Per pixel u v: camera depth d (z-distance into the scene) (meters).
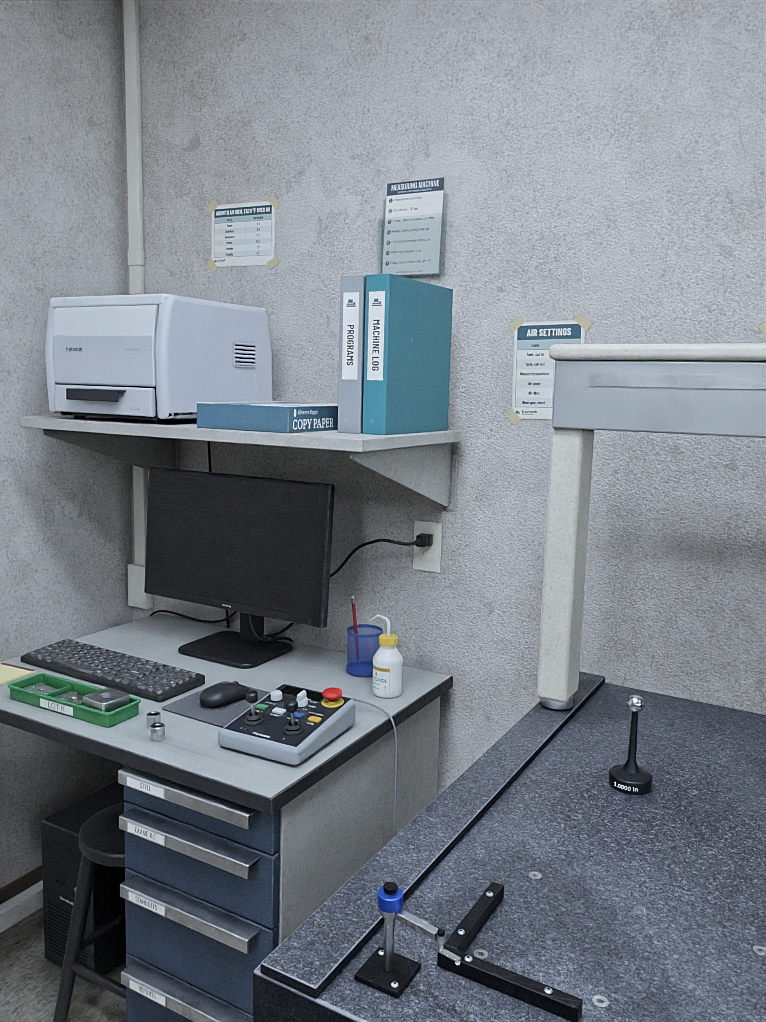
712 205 1.535
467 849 1.032
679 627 1.649
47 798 2.219
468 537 1.856
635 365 1.295
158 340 1.666
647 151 1.580
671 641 1.660
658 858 1.025
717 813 1.138
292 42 1.939
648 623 1.678
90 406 1.780
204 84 2.078
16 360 2.012
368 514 1.980
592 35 1.607
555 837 1.065
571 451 1.371
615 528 1.690
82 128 2.115
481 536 1.840
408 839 1.029
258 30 1.981
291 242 2.002
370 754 1.607
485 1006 0.774
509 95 1.699
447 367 1.745
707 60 1.513
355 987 0.794
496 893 0.920
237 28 2.010
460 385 1.824
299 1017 0.789
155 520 2.069
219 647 1.997
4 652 2.061
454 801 1.125
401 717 1.674
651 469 1.641
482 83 1.725
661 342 1.605
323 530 1.822
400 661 1.734
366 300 1.542
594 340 1.669
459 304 1.804
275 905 1.377
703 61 1.516
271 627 2.168
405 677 1.859
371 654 1.849
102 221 2.194
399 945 0.854
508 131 1.708
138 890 1.487
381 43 1.827
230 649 1.984
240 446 2.151
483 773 1.208
